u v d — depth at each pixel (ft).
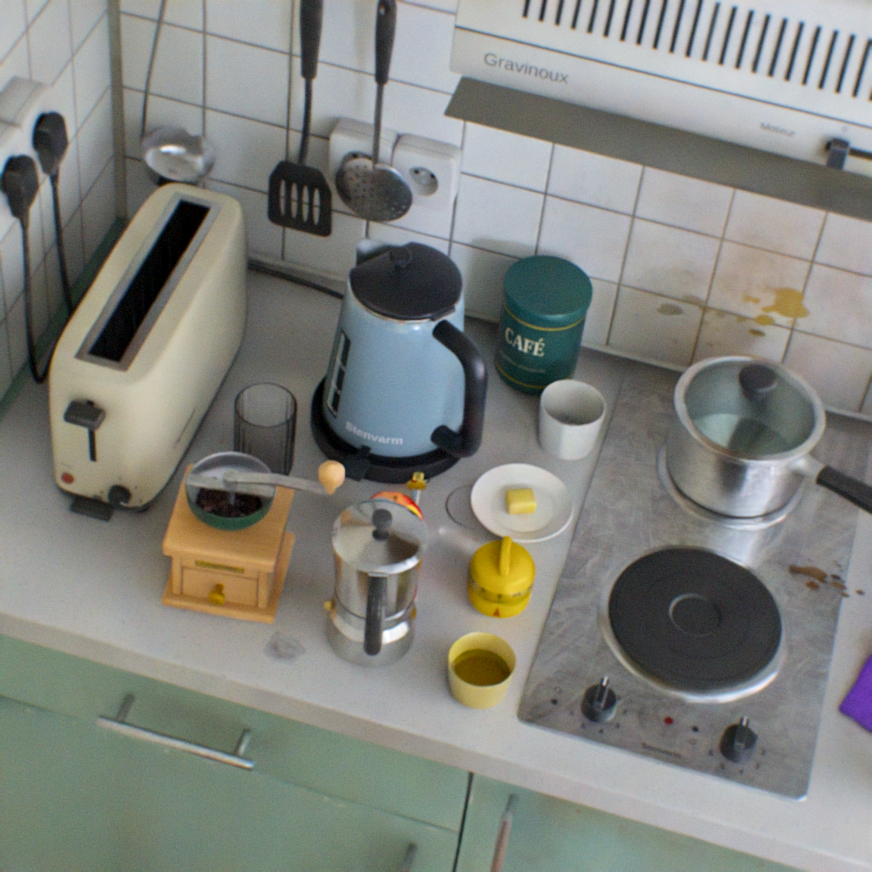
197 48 7.044
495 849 6.402
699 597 6.627
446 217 7.265
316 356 7.322
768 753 6.255
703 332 7.301
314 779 6.671
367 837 6.831
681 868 6.425
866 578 6.815
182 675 6.344
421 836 6.730
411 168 7.076
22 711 6.893
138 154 7.477
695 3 4.674
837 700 6.441
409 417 6.751
